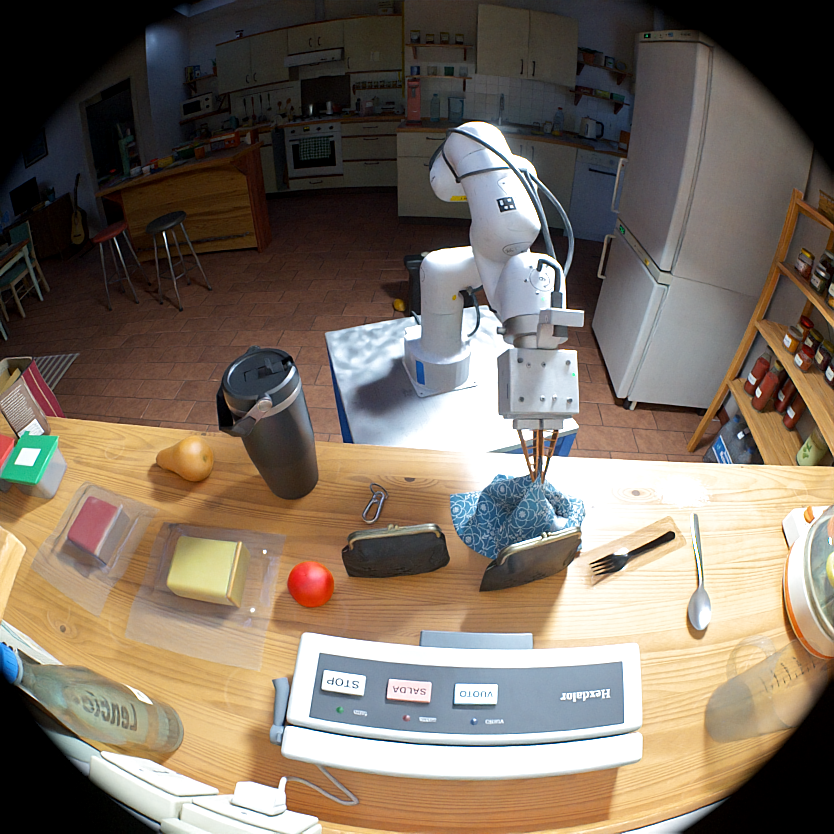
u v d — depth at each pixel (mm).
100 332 2544
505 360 488
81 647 412
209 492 615
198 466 594
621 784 324
